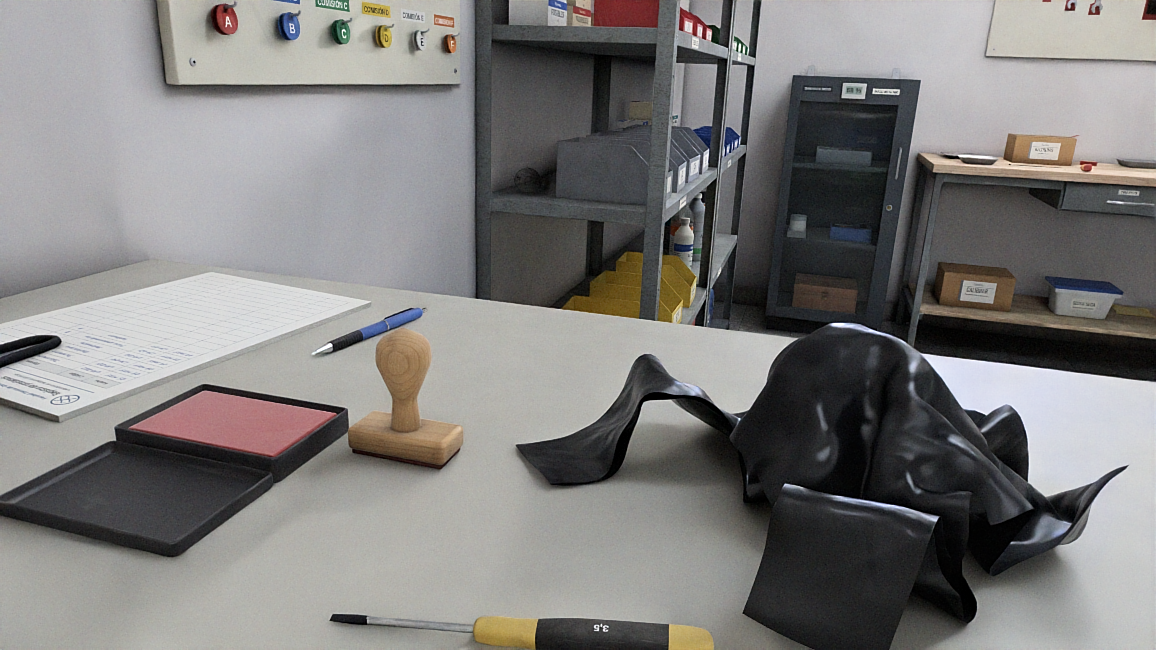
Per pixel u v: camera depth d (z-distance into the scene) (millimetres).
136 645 303
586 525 395
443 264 1618
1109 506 432
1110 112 3596
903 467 353
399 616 324
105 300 711
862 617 302
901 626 330
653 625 304
